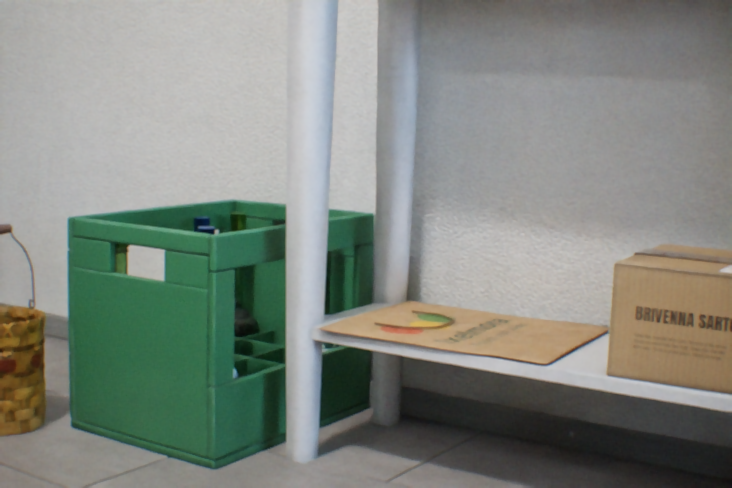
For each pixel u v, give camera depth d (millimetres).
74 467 1523
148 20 2083
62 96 2237
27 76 2294
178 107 2061
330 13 1507
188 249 1523
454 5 1720
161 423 1588
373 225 1823
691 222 1545
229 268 1527
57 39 2231
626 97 1580
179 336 1550
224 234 1512
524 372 1380
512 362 1389
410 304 1732
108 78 2157
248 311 1980
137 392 1609
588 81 1611
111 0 2133
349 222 1763
